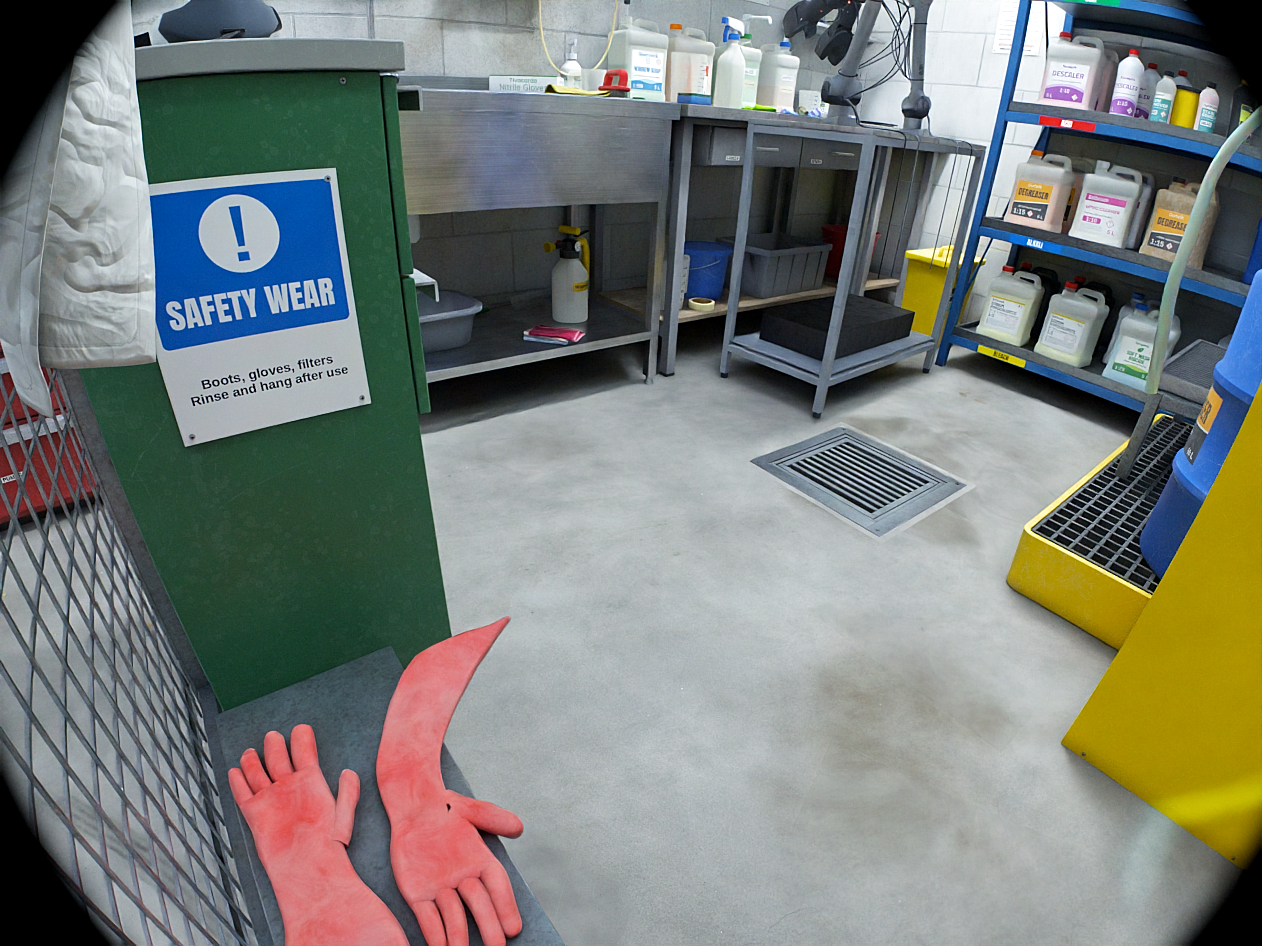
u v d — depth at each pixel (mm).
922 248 2992
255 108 542
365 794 667
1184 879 749
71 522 514
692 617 1205
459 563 1307
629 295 2506
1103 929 704
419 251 2077
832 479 1710
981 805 878
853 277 2606
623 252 2592
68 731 858
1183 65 1883
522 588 1251
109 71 327
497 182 1557
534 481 1608
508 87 1806
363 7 1637
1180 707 804
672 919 732
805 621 1213
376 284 693
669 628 1176
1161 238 1862
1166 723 826
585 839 818
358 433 756
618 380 2241
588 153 1673
